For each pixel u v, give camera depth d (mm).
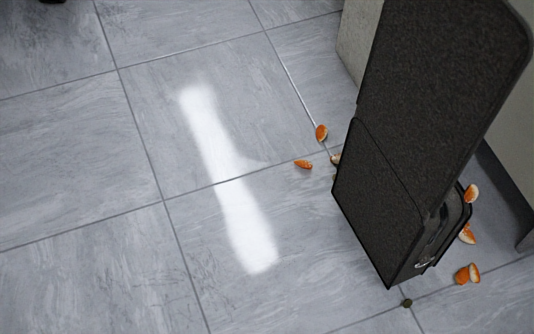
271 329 945
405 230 848
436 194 734
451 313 969
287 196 1065
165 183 1069
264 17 1280
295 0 1308
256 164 1096
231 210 1047
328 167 1098
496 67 554
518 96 907
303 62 1221
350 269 1000
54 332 930
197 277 984
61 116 1133
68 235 1012
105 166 1082
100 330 935
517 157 952
